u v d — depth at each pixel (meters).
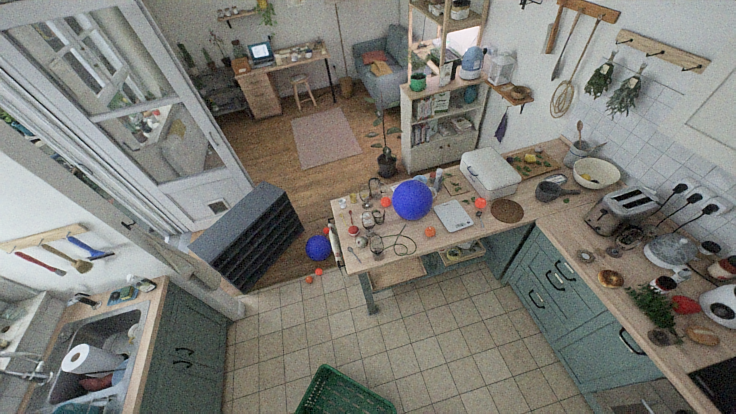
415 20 3.903
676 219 1.466
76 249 1.371
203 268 1.820
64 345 1.476
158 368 1.478
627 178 1.654
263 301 2.475
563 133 2.007
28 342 1.415
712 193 1.283
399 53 4.048
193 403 1.660
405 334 2.154
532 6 1.979
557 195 1.619
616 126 1.634
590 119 1.779
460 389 1.889
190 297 1.896
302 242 2.835
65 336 1.504
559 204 1.674
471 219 1.662
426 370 1.984
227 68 4.205
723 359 1.109
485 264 2.440
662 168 1.465
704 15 1.170
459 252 2.169
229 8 3.814
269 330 2.304
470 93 2.731
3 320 1.438
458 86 2.531
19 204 1.125
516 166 1.890
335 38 4.419
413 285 2.399
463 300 2.265
